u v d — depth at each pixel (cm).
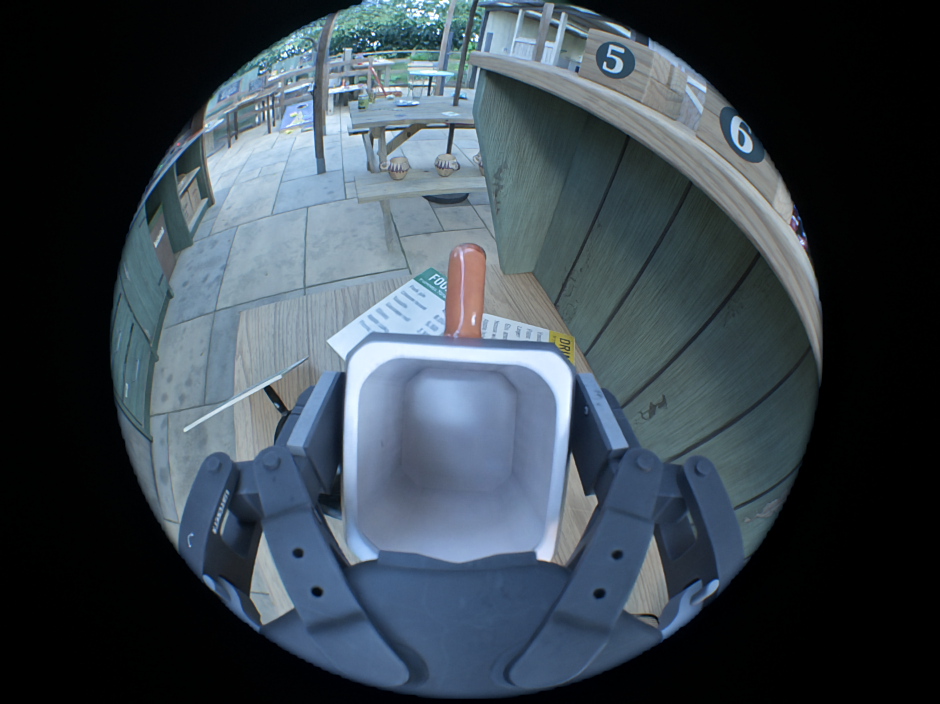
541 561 5.2
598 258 37.8
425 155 277.3
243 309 147.7
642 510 5.7
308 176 236.6
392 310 44.1
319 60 147.3
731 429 22.3
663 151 10.7
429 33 709.9
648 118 10.5
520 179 37.0
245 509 6.4
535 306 48.8
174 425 102.2
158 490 77.6
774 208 8.5
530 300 49.4
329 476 8.6
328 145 283.2
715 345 23.8
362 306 44.4
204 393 116.9
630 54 12.0
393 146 186.7
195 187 171.9
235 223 191.0
